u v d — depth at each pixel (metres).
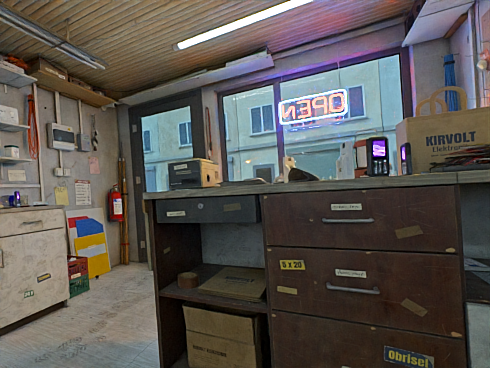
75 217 2.786
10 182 2.241
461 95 0.898
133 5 1.764
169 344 1.168
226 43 2.276
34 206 1.974
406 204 0.688
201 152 2.898
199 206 0.992
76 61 2.438
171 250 1.230
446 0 1.515
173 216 1.055
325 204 0.779
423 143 0.947
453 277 0.650
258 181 0.902
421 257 0.678
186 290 1.109
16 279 1.753
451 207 0.647
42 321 1.883
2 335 1.713
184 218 1.030
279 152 2.595
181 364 1.174
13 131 2.264
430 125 0.937
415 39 1.916
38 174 2.467
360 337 0.749
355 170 1.113
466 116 0.895
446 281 0.656
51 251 1.988
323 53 2.298
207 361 1.107
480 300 0.643
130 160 3.398
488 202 0.958
